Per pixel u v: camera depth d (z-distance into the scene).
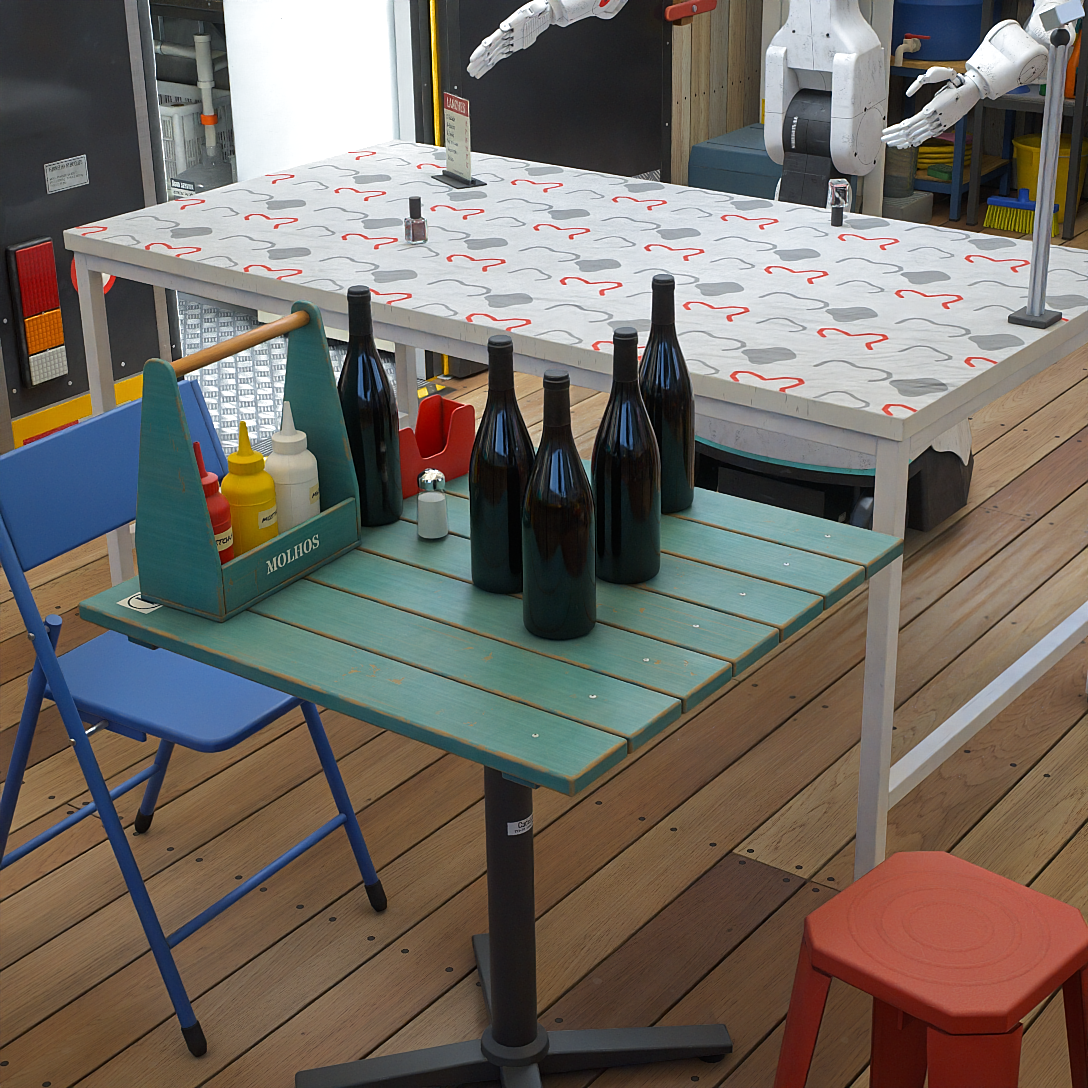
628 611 2.262
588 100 5.291
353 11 4.983
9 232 4.029
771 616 2.244
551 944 2.940
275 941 2.960
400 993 2.838
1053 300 3.092
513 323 3.031
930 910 2.221
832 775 3.368
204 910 3.034
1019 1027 2.077
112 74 4.152
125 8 4.140
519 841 2.492
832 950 2.155
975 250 3.356
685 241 3.439
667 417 2.460
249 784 3.372
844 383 2.758
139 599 2.310
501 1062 2.610
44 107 4.030
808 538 2.440
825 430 2.720
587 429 4.897
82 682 2.715
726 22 6.037
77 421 4.287
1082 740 3.465
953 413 2.772
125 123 4.210
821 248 3.384
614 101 5.364
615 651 2.171
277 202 3.730
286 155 5.283
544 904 3.033
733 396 2.783
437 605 2.284
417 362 5.231
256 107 5.289
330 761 2.966
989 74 3.436
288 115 5.231
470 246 3.432
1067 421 4.893
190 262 3.383
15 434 4.159
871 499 4.010
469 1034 2.751
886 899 2.241
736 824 3.233
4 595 4.073
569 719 2.041
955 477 4.227
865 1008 2.791
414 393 4.387
